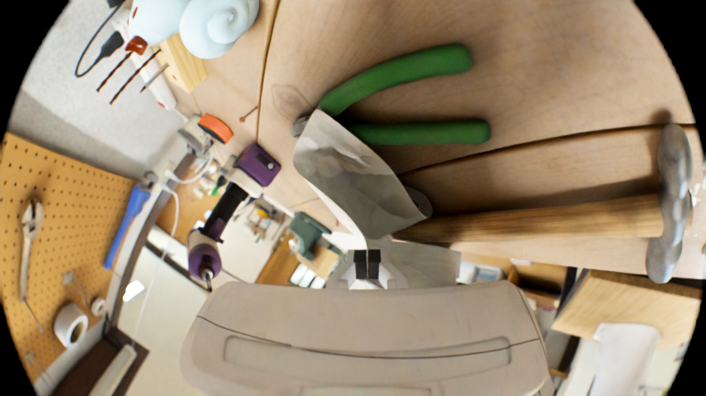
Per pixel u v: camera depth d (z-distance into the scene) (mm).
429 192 180
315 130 157
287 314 99
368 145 167
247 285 116
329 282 127
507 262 1391
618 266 73
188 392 1193
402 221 198
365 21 69
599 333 184
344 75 109
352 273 144
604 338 163
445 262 181
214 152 599
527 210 107
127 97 194
